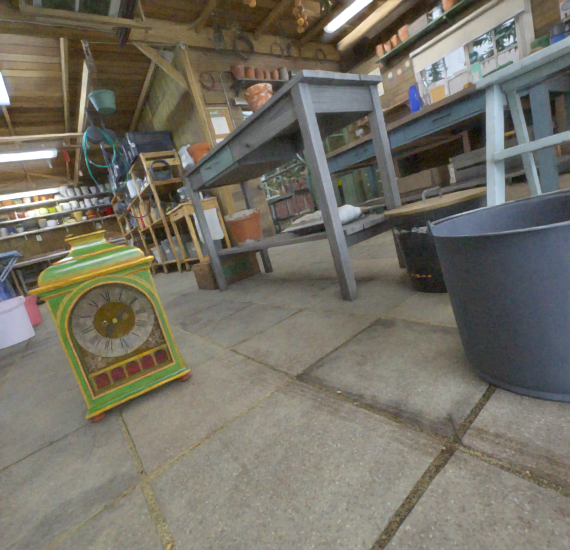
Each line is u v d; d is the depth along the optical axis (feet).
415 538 1.077
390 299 3.423
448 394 1.722
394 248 6.120
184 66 11.896
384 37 15.087
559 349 1.383
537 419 1.405
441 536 1.061
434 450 1.397
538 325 1.395
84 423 2.584
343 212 4.219
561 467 1.172
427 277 3.208
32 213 21.664
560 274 1.289
